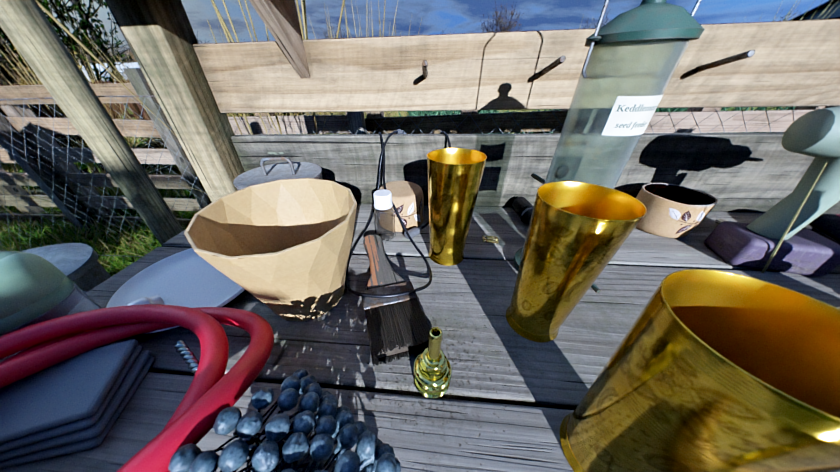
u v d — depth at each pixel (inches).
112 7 13.29
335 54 15.03
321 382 8.96
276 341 10.30
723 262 13.82
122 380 8.47
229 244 10.21
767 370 4.61
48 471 7.02
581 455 6.46
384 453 5.28
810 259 12.22
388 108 16.51
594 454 5.99
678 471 4.43
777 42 12.99
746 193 17.61
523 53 14.20
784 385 4.41
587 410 6.14
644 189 16.13
